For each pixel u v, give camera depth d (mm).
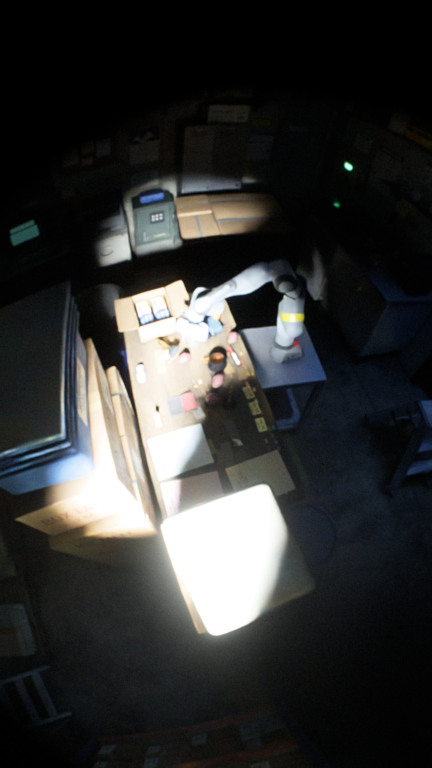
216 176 2432
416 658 2205
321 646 2179
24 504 802
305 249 3118
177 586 2202
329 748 1836
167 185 2635
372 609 2329
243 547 882
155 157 2215
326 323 3298
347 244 2532
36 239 2267
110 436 998
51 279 2521
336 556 2449
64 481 852
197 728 1710
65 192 2093
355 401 2982
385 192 2381
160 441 1647
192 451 1654
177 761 1325
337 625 2253
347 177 2593
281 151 2529
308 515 1608
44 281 3020
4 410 575
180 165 2267
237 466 1661
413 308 2488
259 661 2081
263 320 3183
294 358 2082
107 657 1902
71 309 773
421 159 1758
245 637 2137
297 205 3477
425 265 2077
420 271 2120
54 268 2424
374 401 3018
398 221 2448
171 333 1900
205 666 2011
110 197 2257
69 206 2165
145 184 2505
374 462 2785
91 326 1956
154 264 3286
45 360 635
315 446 2755
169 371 1803
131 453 1272
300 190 3243
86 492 856
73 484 854
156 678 1912
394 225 2523
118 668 1886
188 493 1575
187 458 1637
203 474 1620
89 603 2031
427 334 2757
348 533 2528
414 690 2091
